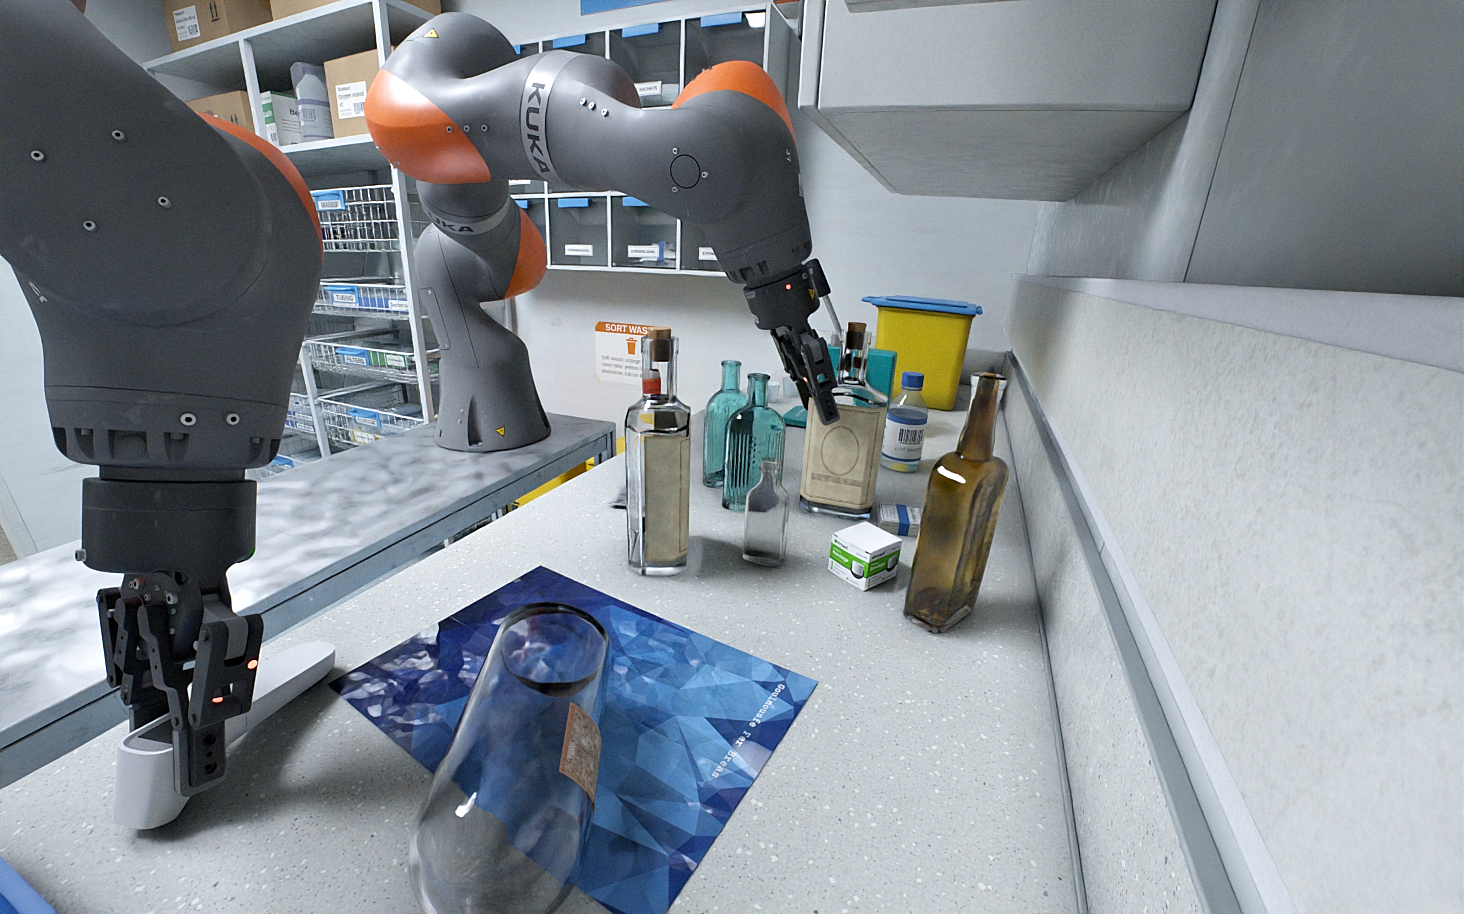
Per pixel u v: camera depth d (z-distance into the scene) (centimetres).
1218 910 16.7
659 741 35.4
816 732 36.7
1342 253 18.2
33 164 18.6
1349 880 9.5
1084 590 38.6
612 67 52.7
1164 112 36.8
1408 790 8.7
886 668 43.0
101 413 23.3
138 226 20.6
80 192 19.4
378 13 133.7
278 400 29.5
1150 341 26.8
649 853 28.2
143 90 20.6
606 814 30.2
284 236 26.5
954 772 33.8
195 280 22.4
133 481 25.2
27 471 181.9
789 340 60.2
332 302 191.7
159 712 29.2
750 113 46.5
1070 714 35.5
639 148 47.4
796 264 55.1
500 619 46.3
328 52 169.0
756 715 37.9
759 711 38.3
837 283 155.3
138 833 26.7
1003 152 54.9
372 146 155.7
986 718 38.1
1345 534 11.5
